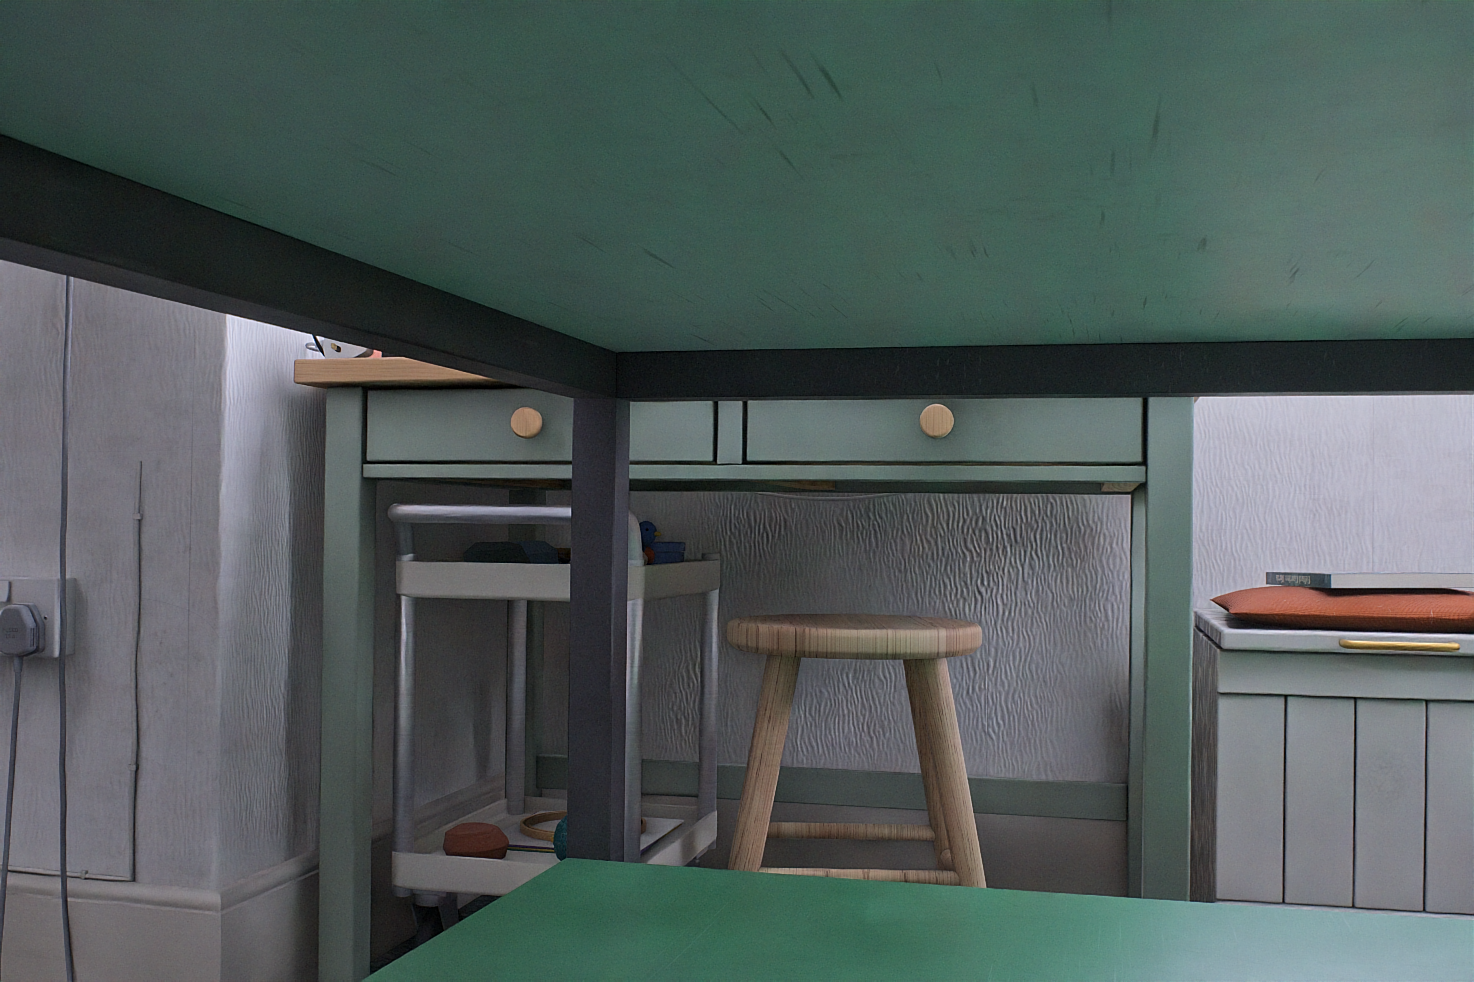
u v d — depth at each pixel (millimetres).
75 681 1594
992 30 488
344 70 539
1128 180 695
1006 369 1329
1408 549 2021
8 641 1547
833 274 969
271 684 1653
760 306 1115
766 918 1211
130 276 734
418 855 1695
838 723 2202
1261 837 1626
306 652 1727
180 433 1569
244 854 1600
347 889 1655
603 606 1419
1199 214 767
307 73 543
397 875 1701
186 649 1562
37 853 1601
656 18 480
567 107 585
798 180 705
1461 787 1579
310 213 794
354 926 1656
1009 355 1328
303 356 1716
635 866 1389
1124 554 2110
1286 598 1647
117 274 728
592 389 1357
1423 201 727
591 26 489
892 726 2183
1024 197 735
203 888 1551
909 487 2076
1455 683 1577
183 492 1567
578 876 1347
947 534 2171
